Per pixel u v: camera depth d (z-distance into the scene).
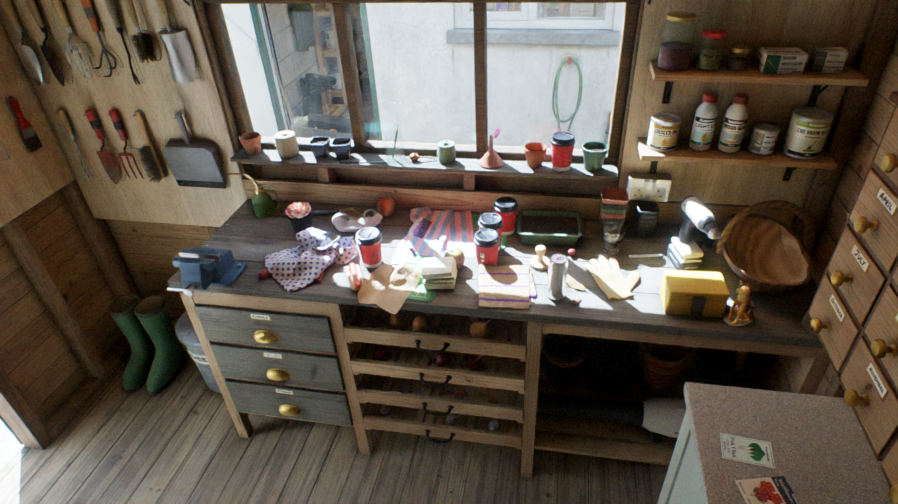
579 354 2.409
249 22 3.794
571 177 2.004
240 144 2.294
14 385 2.298
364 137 2.210
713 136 1.890
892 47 1.615
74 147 2.408
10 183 2.202
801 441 1.339
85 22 2.059
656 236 2.041
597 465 2.299
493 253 1.872
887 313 0.985
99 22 2.049
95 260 2.750
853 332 1.091
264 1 1.941
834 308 1.171
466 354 2.331
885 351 0.945
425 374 2.003
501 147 2.145
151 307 2.725
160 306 2.638
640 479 2.240
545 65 3.646
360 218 2.210
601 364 2.281
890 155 0.964
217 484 2.292
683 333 1.661
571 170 2.024
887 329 0.981
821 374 1.694
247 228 2.195
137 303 2.676
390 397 2.114
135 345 2.746
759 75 1.628
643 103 1.869
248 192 2.373
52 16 2.069
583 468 2.290
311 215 2.257
